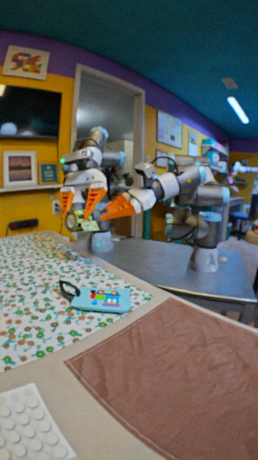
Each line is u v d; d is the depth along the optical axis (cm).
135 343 24.8
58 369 19.0
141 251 89.4
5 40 87.1
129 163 650.7
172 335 26.2
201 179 48.9
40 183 142.5
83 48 139.5
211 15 81.3
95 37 123.4
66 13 85.3
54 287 38.5
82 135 544.0
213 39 111.5
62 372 18.7
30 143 133.1
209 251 68.2
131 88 193.5
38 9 72.8
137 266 73.4
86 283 41.4
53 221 161.4
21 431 9.5
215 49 125.9
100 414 13.7
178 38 121.0
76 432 11.2
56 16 86.3
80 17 93.1
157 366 20.5
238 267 70.3
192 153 312.6
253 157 425.3
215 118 334.0
